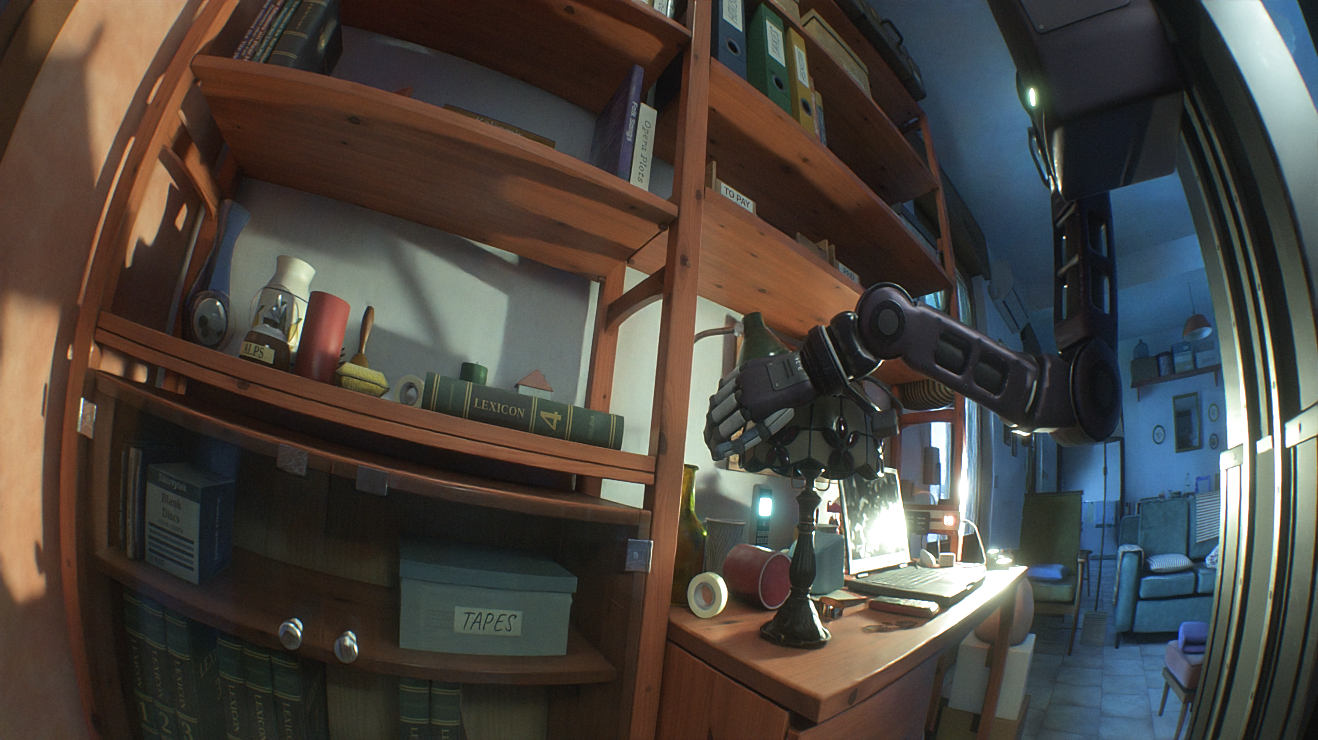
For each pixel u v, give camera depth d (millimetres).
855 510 836
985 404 320
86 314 182
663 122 868
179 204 404
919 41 1485
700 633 484
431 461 687
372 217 667
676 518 555
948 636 463
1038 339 3924
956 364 336
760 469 600
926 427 1612
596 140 801
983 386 326
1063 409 272
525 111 842
